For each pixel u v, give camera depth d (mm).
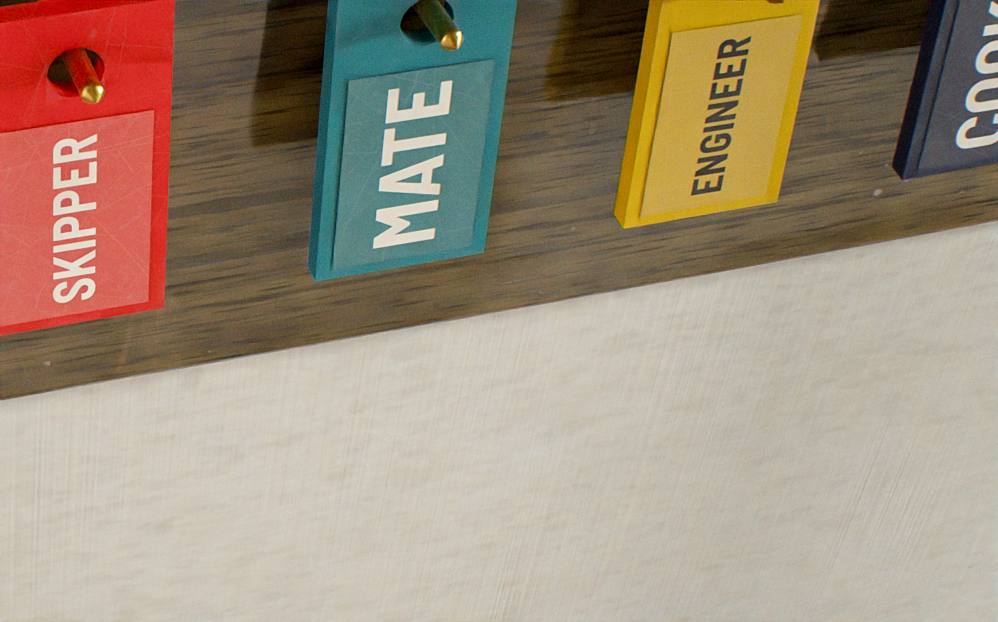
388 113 586
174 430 711
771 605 867
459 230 616
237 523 749
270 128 613
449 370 724
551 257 675
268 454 729
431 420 738
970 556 883
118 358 658
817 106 660
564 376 740
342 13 565
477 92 589
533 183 652
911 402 801
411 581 795
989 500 859
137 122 569
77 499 721
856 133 672
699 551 829
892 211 700
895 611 896
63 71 582
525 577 811
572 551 808
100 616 765
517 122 634
